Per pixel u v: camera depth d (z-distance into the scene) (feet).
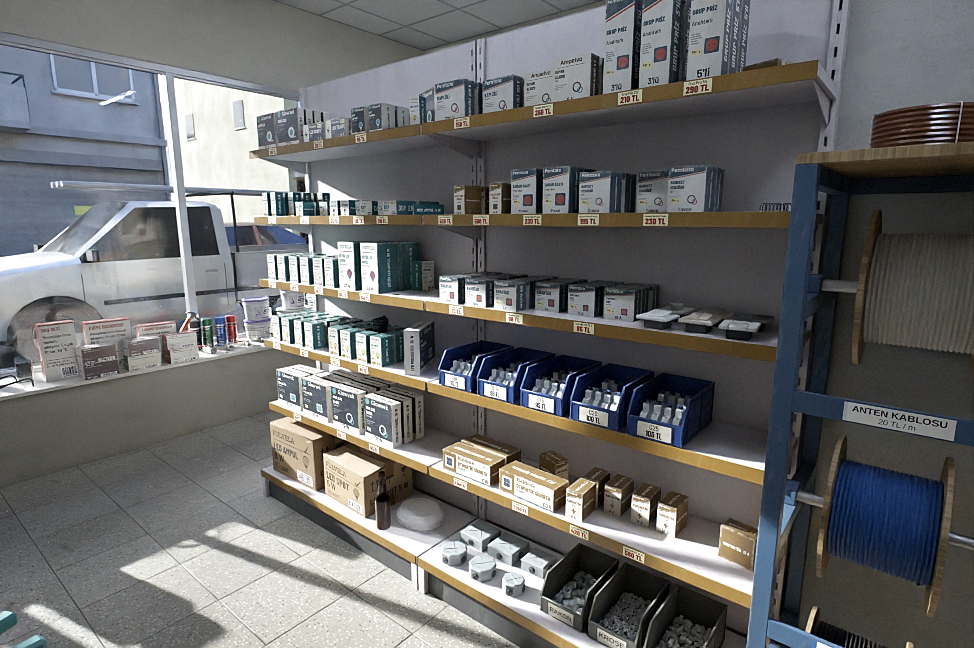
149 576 6.815
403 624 6.010
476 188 5.716
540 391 5.454
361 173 7.910
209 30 12.040
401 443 7.032
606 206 4.601
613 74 4.398
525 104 5.185
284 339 8.265
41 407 9.364
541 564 6.110
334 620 6.066
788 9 4.307
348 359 7.275
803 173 3.057
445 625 5.992
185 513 8.289
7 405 9.006
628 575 5.719
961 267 3.012
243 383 12.153
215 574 6.854
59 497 8.762
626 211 4.835
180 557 7.202
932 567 3.274
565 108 4.611
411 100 5.983
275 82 13.348
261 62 13.022
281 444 8.444
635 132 5.237
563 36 5.570
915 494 3.418
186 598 6.419
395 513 7.427
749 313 4.818
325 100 8.196
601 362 5.631
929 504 3.344
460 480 6.106
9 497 8.760
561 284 5.280
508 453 6.224
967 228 3.908
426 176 7.089
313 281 7.682
